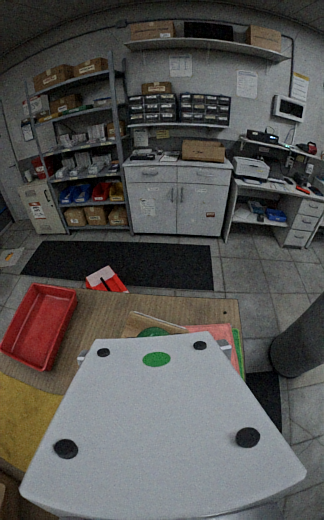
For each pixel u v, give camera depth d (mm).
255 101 1278
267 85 1116
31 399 337
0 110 1301
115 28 775
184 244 2099
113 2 477
